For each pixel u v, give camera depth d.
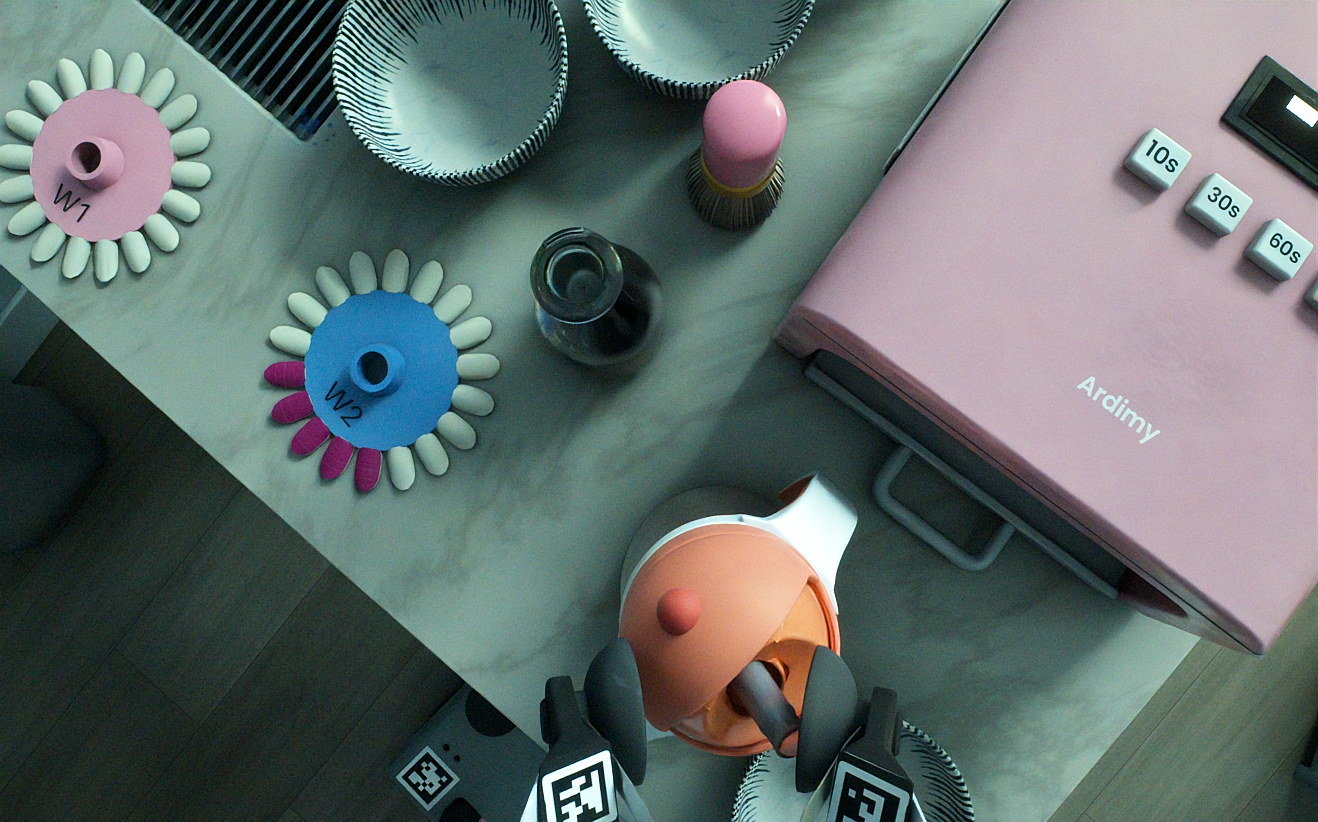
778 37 0.364
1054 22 0.269
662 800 0.379
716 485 0.378
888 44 0.376
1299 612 1.109
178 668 1.166
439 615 0.383
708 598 0.229
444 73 0.379
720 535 0.251
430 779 0.990
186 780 1.165
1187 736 1.114
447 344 0.380
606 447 0.380
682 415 0.379
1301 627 1.109
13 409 1.048
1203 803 1.113
